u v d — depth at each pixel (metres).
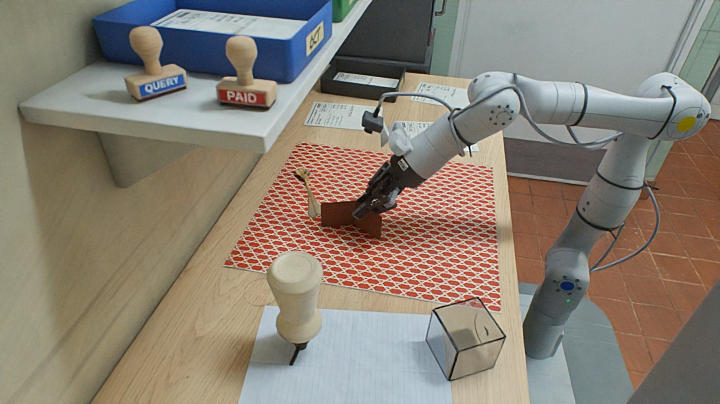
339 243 0.884
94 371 0.628
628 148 0.854
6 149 0.451
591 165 2.269
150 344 0.697
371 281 0.809
